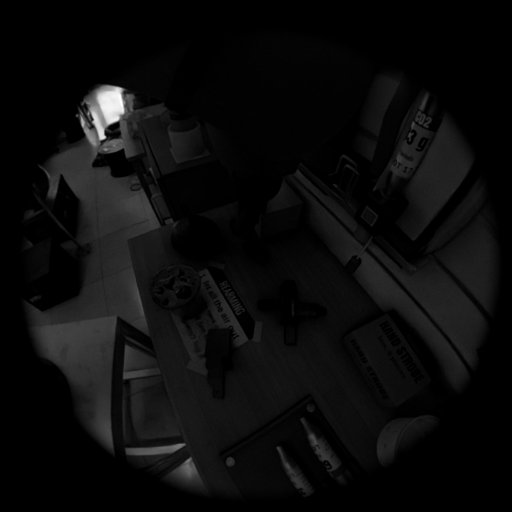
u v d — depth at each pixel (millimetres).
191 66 71
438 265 318
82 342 459
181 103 89
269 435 342
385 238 357
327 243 575
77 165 2421
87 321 489
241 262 550
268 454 325
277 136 122
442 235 254
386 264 420
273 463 317
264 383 396
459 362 328
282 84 89
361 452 328
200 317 466
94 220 1859
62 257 1352
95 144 2726
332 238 547
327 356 426
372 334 393
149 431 1009
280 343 439
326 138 147
